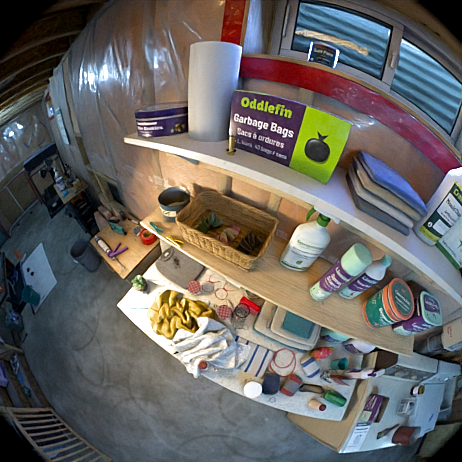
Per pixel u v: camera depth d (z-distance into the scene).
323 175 0.266
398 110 0.179
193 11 0.169
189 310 0.800
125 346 1.220
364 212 0.241
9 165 1.125
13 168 1.282
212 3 0.142
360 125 0.267
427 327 0.270
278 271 0.539
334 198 0.251
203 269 0.985
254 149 0.309
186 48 0.283
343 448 0.240
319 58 0.217
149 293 0.857
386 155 0.266
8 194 1.349
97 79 0.475
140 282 0.809
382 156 0.275
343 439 0.298
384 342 0.368
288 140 0.260
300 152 0.263
